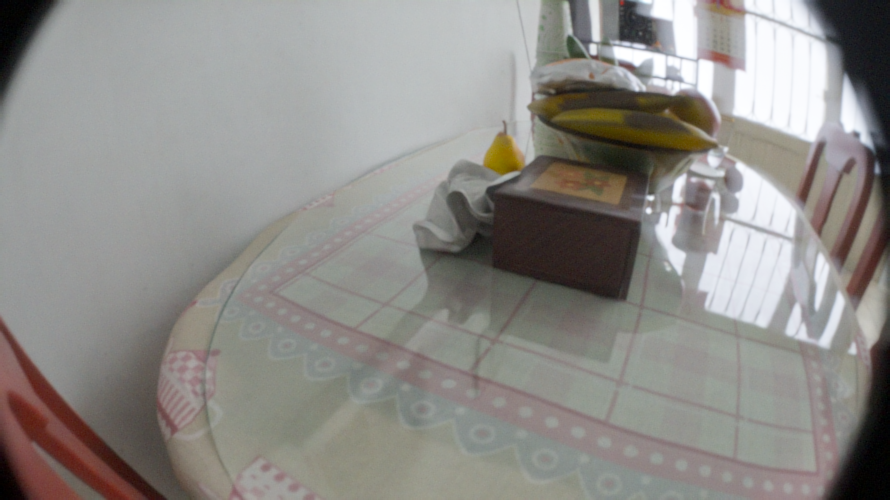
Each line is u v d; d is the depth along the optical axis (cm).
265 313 42.6
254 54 53.4
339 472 26.3
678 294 41.8
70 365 38.6
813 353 29.9
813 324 33.8
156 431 52.9
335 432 29.4
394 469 26.6
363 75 75.0
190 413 30.3
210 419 29.9
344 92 72.3
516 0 122.2
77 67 30.4
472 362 35.5
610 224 37.9
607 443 26.9
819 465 18.8
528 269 45.3
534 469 25.9
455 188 50.7
